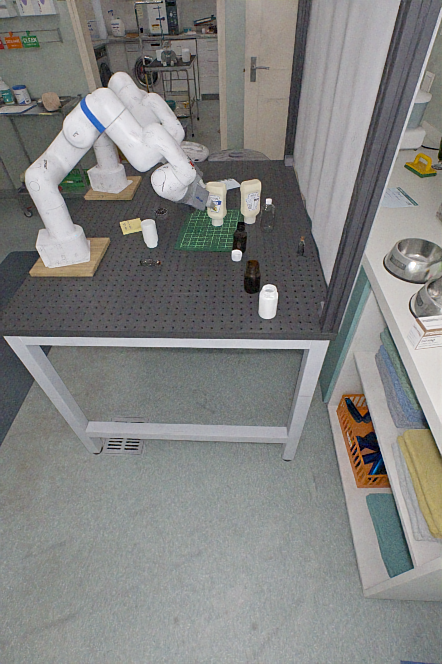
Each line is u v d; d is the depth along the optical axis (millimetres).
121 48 5427
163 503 1358
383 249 977
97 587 1175
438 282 793
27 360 1015
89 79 2649
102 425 1364
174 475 1434
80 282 1030
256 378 1766
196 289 985
